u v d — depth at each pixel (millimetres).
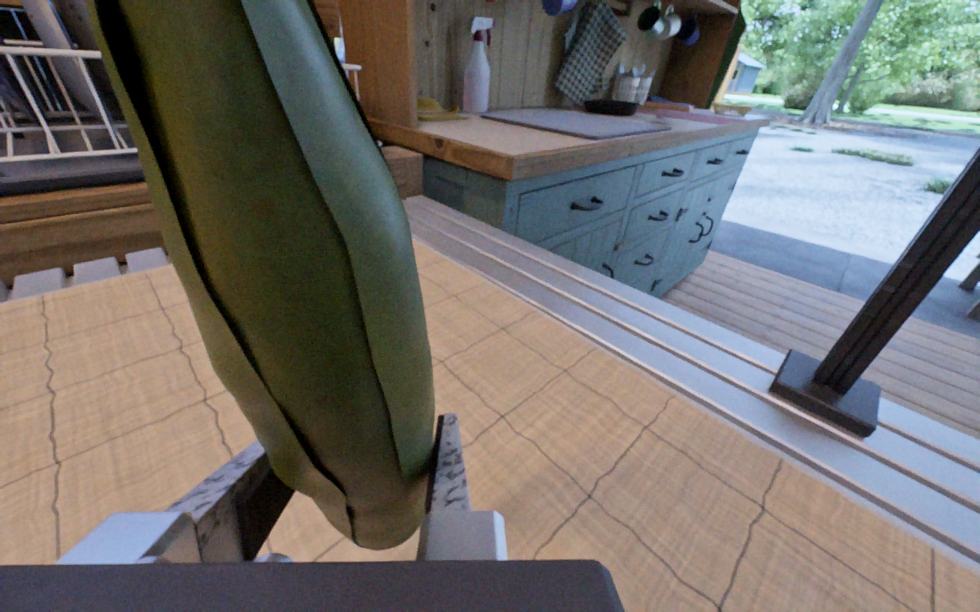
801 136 9354
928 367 1695
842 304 2142
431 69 1127
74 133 622
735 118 1695
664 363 310
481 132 880
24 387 246
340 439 55
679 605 167
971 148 9545
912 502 218
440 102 1196
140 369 265
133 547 54
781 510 208
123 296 339
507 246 493
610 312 371
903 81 17688
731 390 288
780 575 180
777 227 3229
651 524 197
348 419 52
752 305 2067
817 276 2439
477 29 1107
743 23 1844
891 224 3525
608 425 249
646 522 197
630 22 1721
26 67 725
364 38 872
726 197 2047
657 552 185
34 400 238
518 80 1390
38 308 316
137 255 406
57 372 258
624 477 219
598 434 243
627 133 985
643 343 331
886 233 3284
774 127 10901
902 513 215
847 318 2014
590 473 219
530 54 1378
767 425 261
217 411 239
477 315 349
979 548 198
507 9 1227
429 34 1077
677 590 172
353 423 53
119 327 302
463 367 289
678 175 1247
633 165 1087
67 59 421
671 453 235
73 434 219
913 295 230
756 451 240
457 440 91
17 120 744
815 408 271
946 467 241
